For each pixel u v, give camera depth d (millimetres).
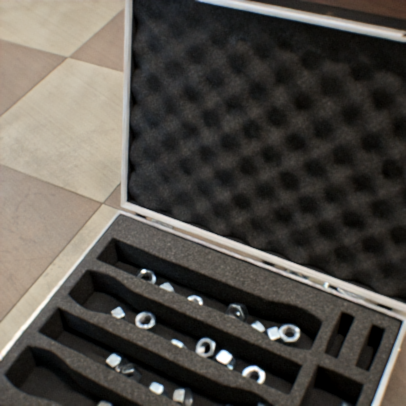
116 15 1307
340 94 634
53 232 892
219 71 687
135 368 696
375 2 1055
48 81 1159
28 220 913
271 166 712
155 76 731
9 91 1147
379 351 659
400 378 694
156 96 750
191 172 774
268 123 690
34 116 1088
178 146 762
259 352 687
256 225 757
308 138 670
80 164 990
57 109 1096
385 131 624
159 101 748
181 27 691
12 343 704
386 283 698
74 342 751
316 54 625
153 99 752
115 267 826
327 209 695
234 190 746
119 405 683
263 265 749
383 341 667
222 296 766
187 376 683
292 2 1172
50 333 738
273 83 666
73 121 1068
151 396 646
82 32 1271
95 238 878
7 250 876
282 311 727
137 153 797
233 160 731
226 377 653
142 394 648
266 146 697
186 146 756
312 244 723
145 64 736
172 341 714
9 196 952
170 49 709
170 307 722
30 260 860
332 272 724
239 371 706
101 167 980
